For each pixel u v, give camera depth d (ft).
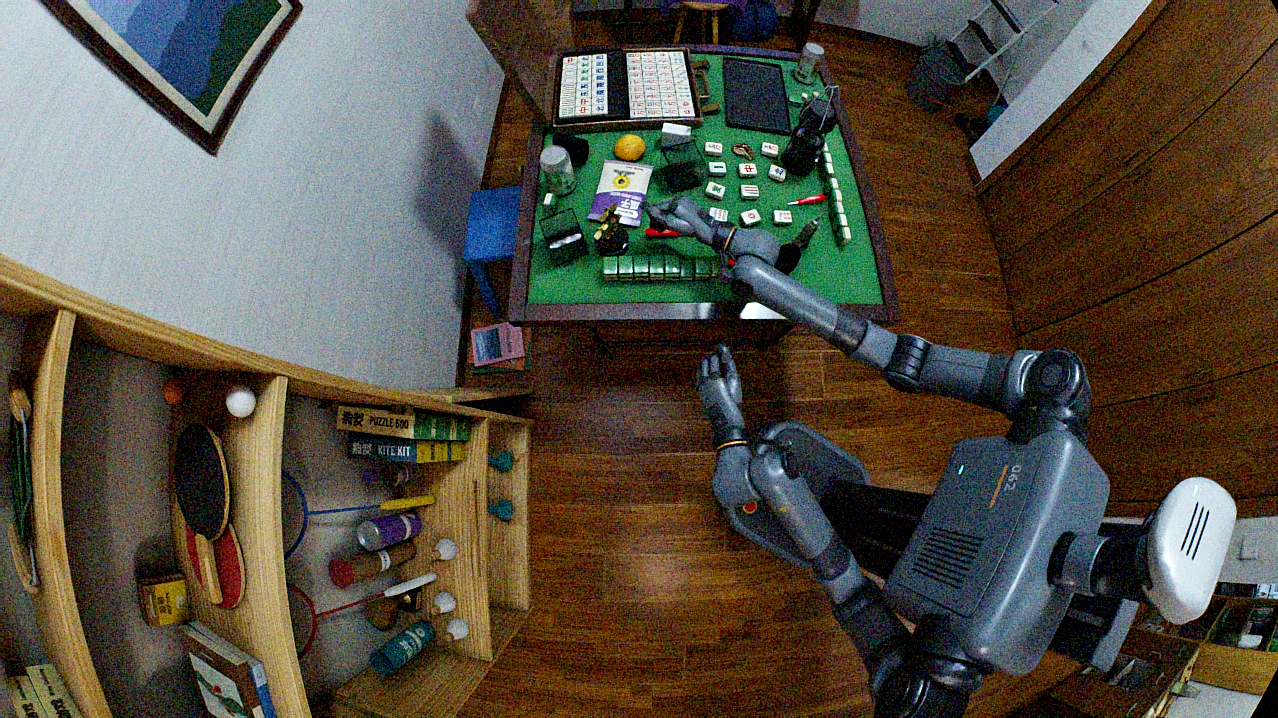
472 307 5.560
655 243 2.901
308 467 2.315
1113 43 1.618
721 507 4.248
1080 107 2.690
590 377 5.229
